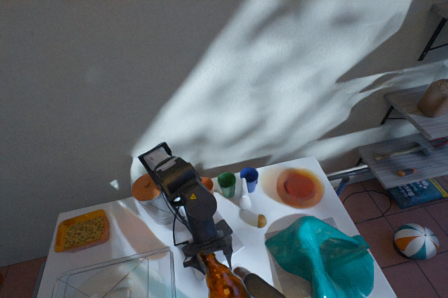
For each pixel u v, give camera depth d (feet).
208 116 3.258
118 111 2.893
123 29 2.213
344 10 2.511
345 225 2.932
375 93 3.600
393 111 4.038
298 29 2.567
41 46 2.180
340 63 3.032
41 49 2.199
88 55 2.325
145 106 2.919
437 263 4.682
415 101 3.452
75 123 2.898
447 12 2.528
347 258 2.519
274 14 2.393
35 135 2.911
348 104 3.664
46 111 2.693
